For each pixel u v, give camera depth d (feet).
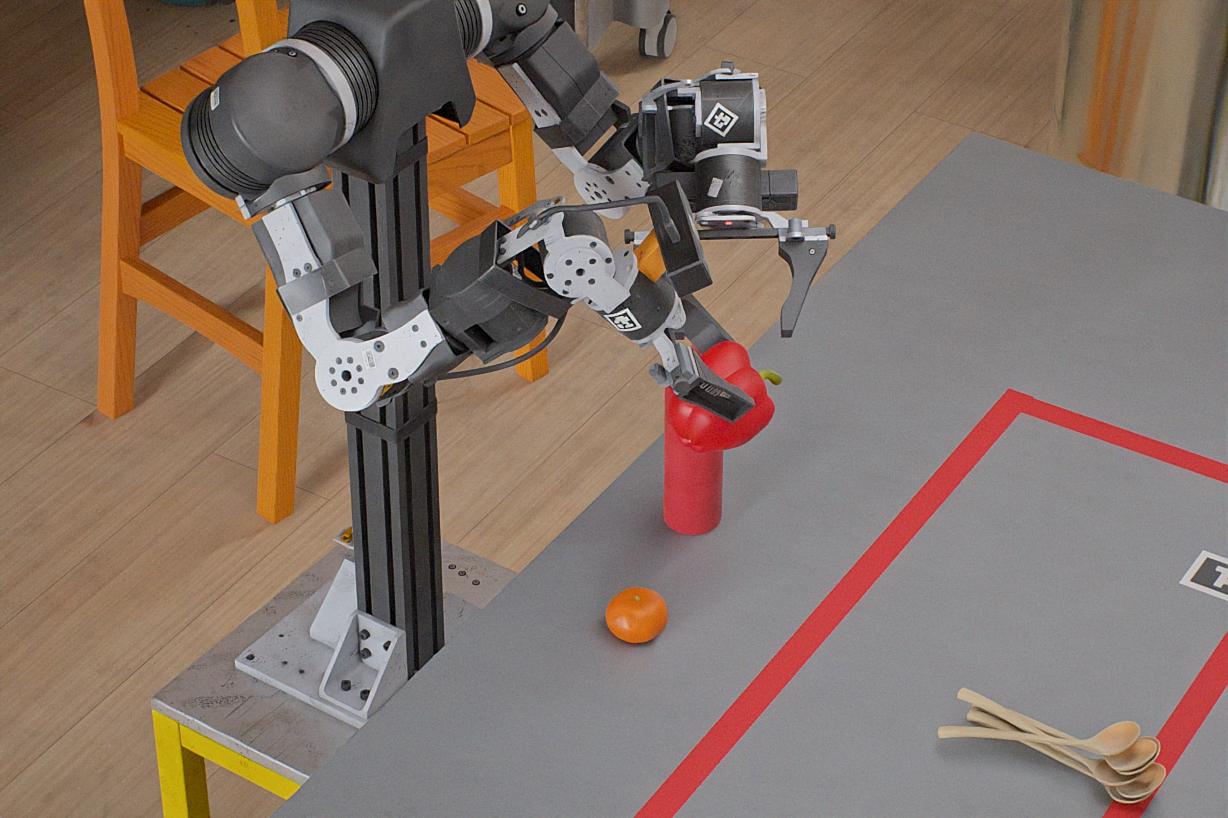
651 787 8.286
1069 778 8.328
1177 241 10.434
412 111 8.773
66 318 14.488
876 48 16.571
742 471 9.398
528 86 9.201
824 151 15.731
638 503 9.268
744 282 14.776
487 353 8.348
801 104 16.099
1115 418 9.630
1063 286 10.212
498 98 13.237
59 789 11.949
